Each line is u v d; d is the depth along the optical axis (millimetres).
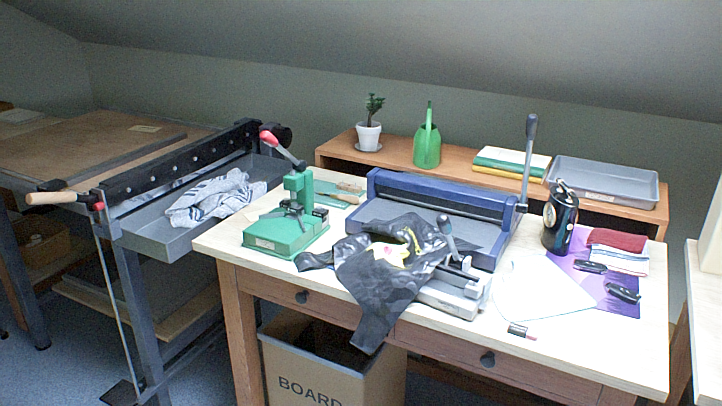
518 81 2002
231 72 2813
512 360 1127
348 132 2032
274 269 1299
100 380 2056
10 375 2067
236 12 2077
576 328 1100
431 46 1898
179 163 1639
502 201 1337
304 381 1577
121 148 1859
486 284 1139
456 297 1139
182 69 2969
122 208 1514
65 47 3197
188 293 2093
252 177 1944
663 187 1603
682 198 2025
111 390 1864
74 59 3268
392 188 1488
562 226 1313
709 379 941
